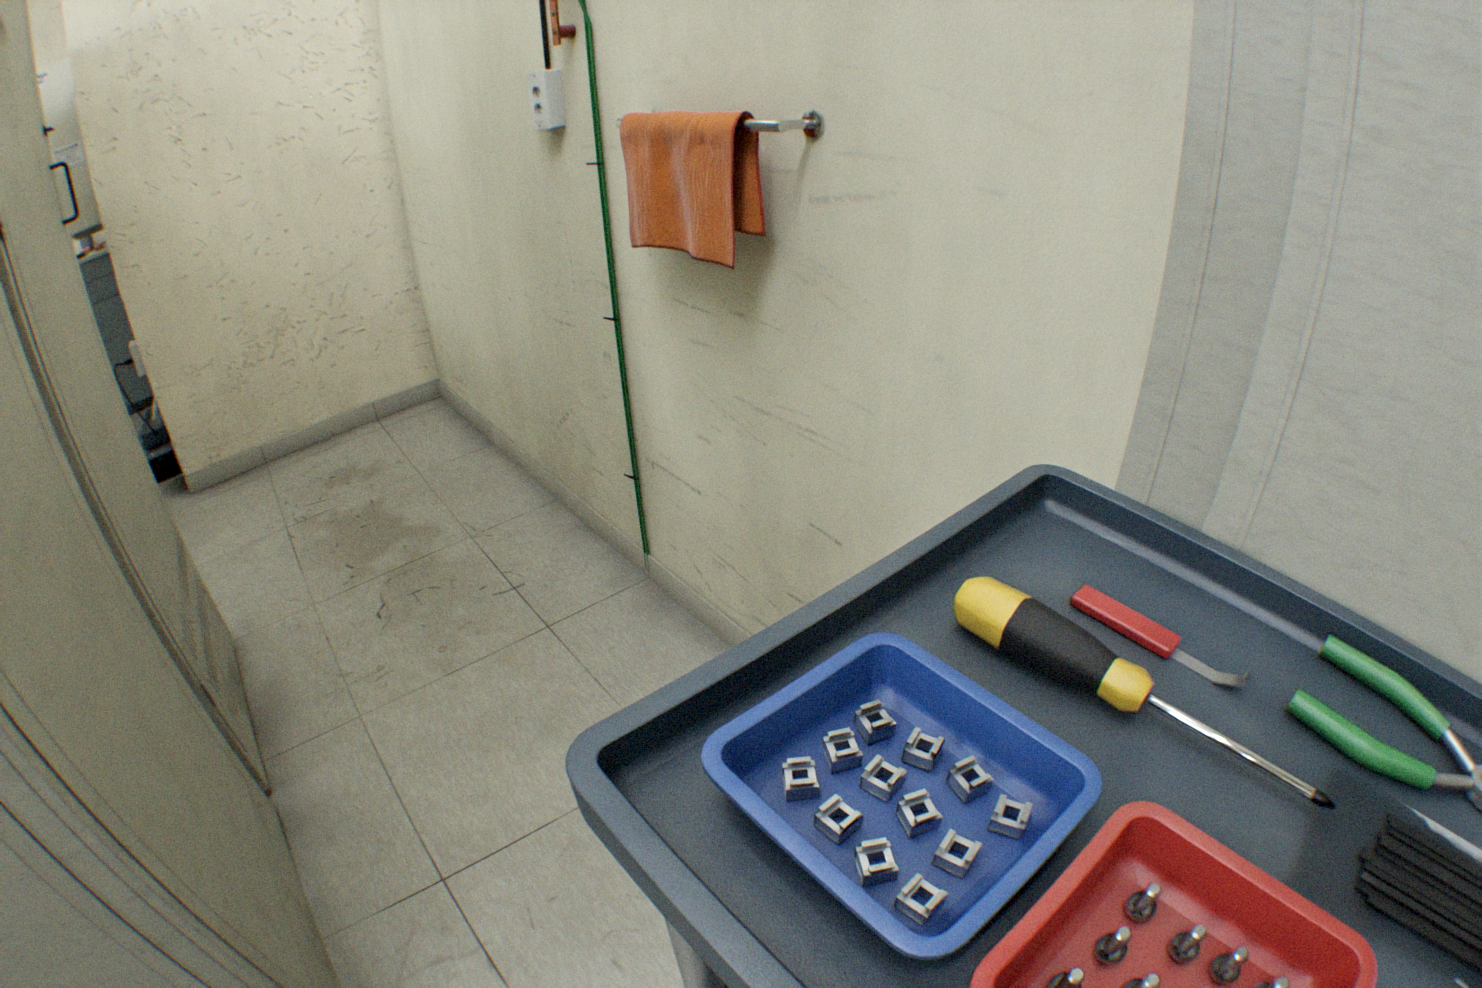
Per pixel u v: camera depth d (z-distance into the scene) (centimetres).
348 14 183.2
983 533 38.9
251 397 220.5
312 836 109.7
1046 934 19.4
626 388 143.1
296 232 207.6
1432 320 29.2
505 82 136.8
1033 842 23.0
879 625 34.4
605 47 105.3
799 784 25.6
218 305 200.4
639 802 26.8
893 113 71.1
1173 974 17.9
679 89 96.2
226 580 174.7
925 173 71.6
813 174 84.2
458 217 187.1
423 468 220.3
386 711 136.1
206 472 218.4
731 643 149.0
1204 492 51.1
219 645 131.0
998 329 72.8
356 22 186.2
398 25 176.3
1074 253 61.9
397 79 191.7
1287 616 30.9
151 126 160.6
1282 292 37.0
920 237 75.9
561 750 128.1
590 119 117.4
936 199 72.0
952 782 25.8
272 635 155.6
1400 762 21.6
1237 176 40.6
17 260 63.9
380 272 232.9
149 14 142.8
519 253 162.3
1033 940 18.5
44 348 70.8
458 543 185.0
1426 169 26.5
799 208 88.6
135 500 103.0
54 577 55.0
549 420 185.1
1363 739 23.0
